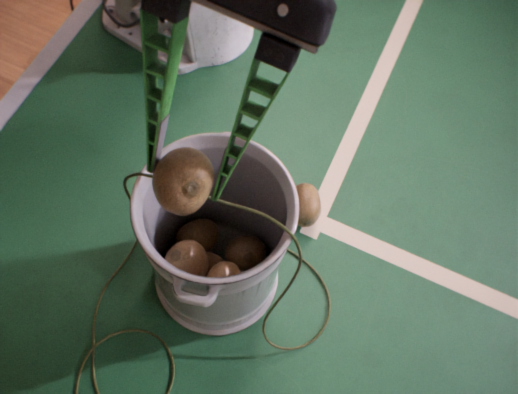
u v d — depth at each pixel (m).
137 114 0.626
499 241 0.575
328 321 0.532
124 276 0.544
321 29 0.234
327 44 0.680
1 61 1.650
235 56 0.661
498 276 0.558
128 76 0.648
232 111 0.632
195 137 0.411
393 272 0.556
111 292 0.536
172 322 0.526
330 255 0.561
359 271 0.555
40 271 0.543
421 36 0.691
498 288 0.553
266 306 0.528
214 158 0.435
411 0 0.716
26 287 0.536
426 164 0.611
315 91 0.648
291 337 0.524
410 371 0.515
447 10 0.711
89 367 0.506
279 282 0.547
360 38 0.686
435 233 0.576
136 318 0.527
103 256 0.552
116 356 0.511
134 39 0.660
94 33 0.674
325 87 0.651
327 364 0.515
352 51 0.676
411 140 0.624
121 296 0.535
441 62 0.674
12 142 0.604
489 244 0.573
